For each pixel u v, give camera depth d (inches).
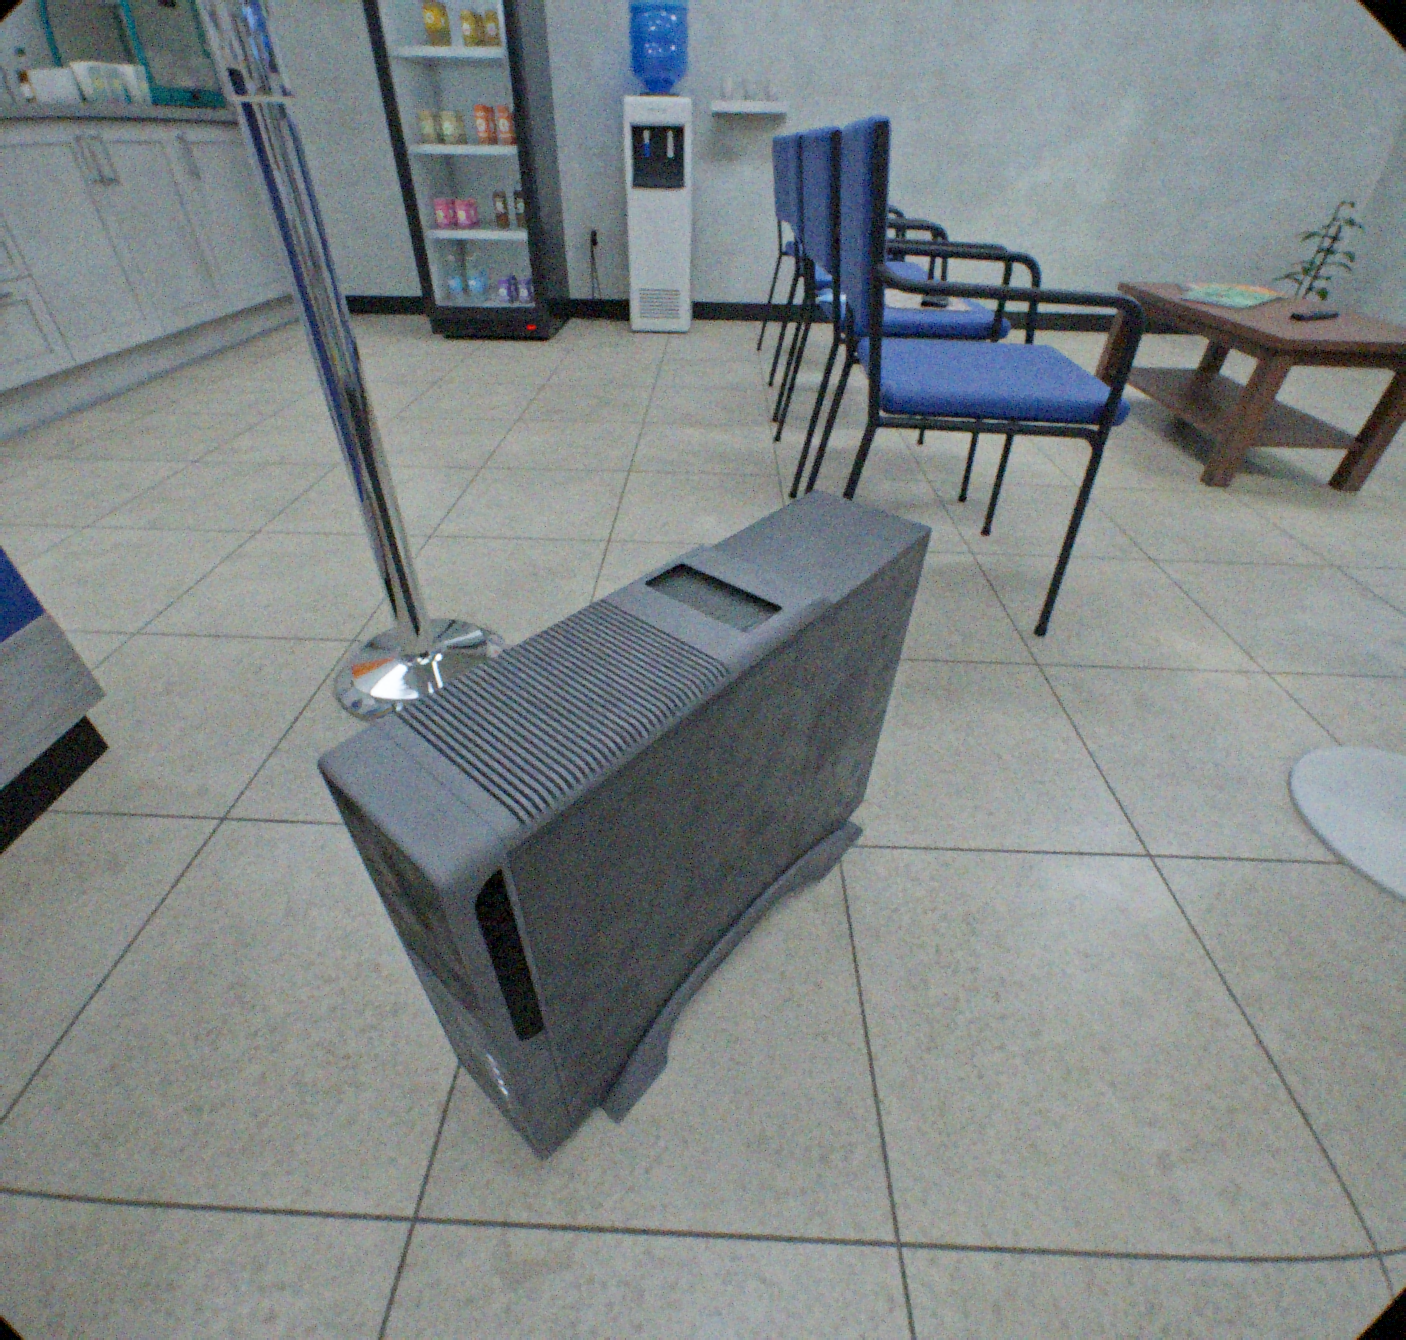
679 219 127.51
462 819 15.53
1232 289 90.05
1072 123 128.14
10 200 84.49
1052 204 136.09
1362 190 132.34
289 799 40.67
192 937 33.55
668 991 27.83
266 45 28.80
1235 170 131.49
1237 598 60.76
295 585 60.05
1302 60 120.74
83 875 36.26
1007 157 131.72
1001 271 143.74
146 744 44.14
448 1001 22.05
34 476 78.45
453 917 15.18
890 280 40.41
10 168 84.42
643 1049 27.52
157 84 109.66
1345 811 40.15
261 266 132.53
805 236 73.83
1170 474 84.12
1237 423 76.80
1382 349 70.20
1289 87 123.33
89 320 96.64
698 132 131.24
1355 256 136.10
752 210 138.83
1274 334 71.21
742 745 23.11
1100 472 84.17
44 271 89.51
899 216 96.10
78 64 95.39
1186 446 92.36
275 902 35.17
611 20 121.78
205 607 57.07
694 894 25.48
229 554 64.36
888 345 55.91
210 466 81.51
